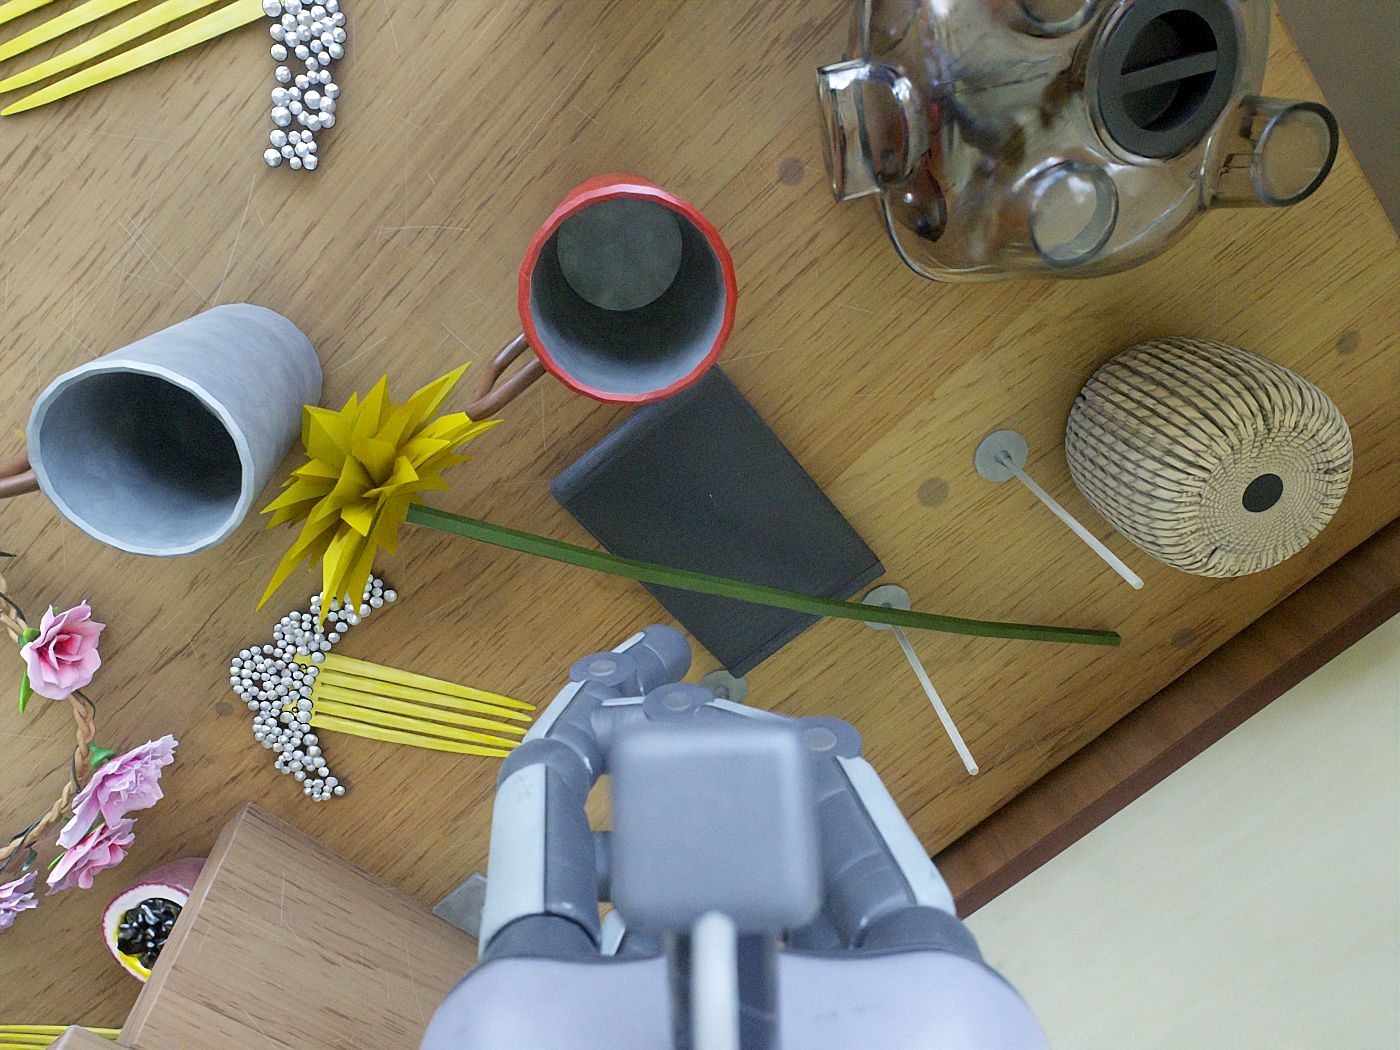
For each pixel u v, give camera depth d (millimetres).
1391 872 313
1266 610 399
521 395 322
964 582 376
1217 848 359
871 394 336
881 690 395
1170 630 398
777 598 327
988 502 361
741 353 324
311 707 364
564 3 272
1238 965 327
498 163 289
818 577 355
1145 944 355
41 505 321
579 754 188
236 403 235
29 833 365
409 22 270
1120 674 406
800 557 350
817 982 120
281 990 337
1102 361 340
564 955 129
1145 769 404
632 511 334
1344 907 316
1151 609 392
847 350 328
